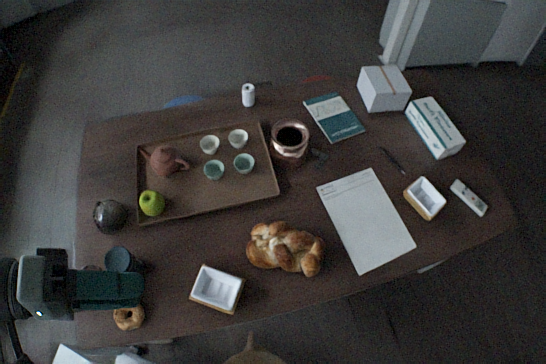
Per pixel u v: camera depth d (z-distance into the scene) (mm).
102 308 309
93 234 848
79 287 265
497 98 2281
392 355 1324
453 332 1365
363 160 1002
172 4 2861
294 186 947
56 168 1825
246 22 2654
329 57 2407
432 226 885
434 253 841
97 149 1007
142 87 2204
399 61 2344
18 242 1546
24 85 2277
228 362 934
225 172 963
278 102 1124
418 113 1033
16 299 228
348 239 862
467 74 2415
